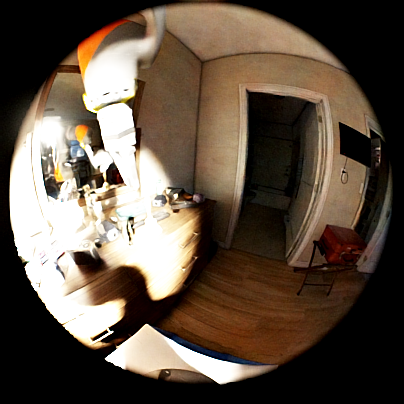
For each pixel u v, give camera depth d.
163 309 0.449
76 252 0.147
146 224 0.392
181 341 0.249
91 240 0.270
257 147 3.308
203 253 0.834
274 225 1.951
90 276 0.143
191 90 0.941
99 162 0.423
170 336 0.251
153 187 0.895
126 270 0.252
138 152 0.622
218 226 1.396
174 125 0.921
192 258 0.670
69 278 0.090
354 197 0.394
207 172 1.303
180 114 0.938
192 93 0.972
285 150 2.820
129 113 0.151
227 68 0.778
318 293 0.389
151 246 0.339
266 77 0.625
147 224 0.390
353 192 0.401
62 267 0.099
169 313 0.530
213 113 1.076
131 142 0.190
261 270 0.994
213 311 0.582
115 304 0.179
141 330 0.125
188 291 0.787
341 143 0.375
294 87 0.506
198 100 1.100
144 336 0.106
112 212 0.507
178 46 0.474
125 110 0.139
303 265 0.833
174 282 0.522
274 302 0.552
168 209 0.629
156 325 0.389
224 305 0.637
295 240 1.001
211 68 0.864
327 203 0.642
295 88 0.507
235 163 1.113
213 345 0.259
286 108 1.648
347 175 0.403
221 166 1.200
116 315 0.163
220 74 0.854
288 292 0.601
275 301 0.559
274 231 1.752
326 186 0.623
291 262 0.936
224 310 0.585
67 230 0.247
